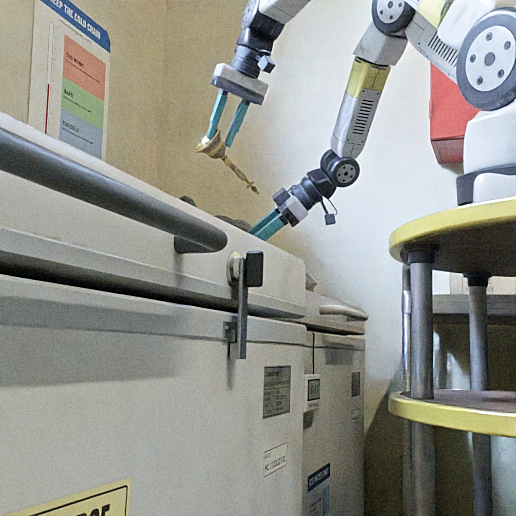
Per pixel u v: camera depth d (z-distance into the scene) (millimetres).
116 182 378
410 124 1772
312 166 1855
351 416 1417
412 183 1747
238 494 665
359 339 1504
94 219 440
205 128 1997
